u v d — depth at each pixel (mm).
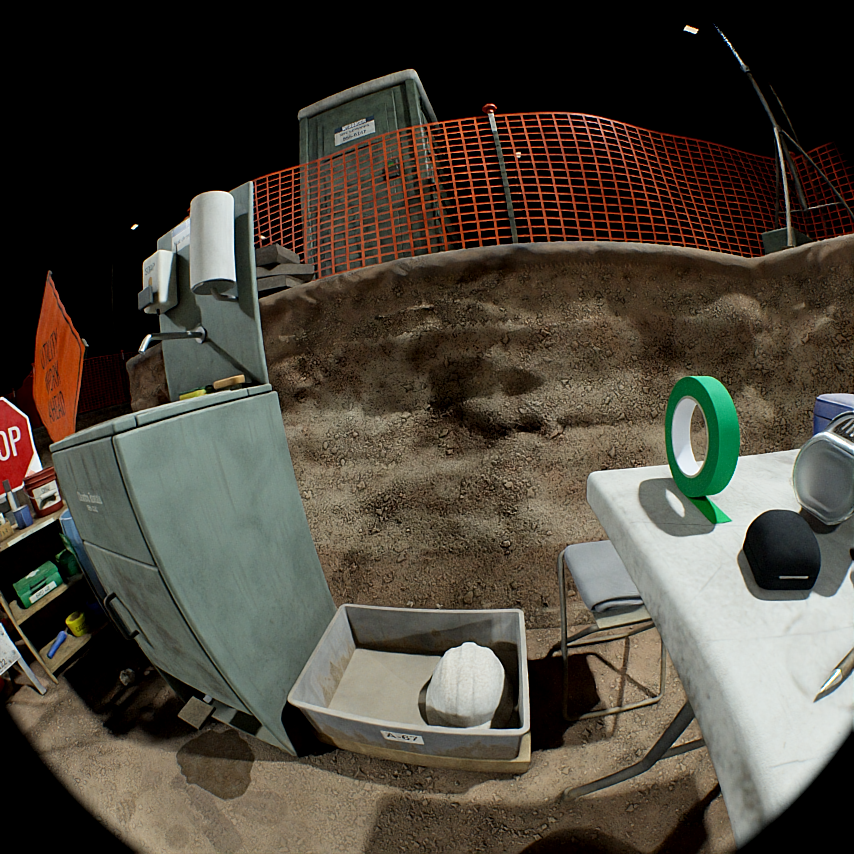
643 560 211
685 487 271
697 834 184
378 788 491
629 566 237
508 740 460
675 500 269
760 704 67
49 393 968
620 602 524
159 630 457
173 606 401
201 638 415
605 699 646
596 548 686
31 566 664
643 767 286
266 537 648
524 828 357
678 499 269
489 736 445
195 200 471
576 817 352
